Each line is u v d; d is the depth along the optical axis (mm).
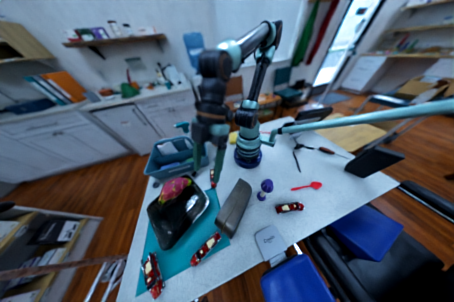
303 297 248
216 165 222
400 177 1140
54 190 1427
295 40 1813
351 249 450
